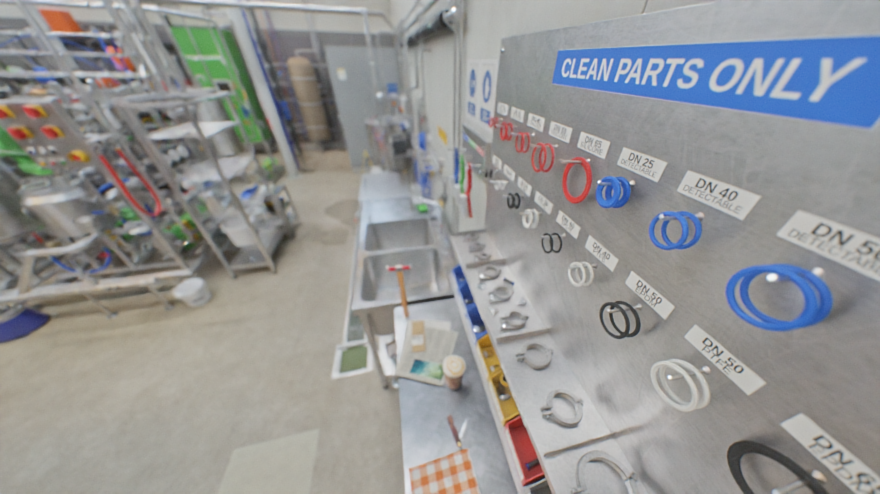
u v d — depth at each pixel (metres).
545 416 0.568
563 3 0.549
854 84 0.210
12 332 2.192
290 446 1.644
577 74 0.505
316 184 5.039
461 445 0.892
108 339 2.231
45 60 5.065
